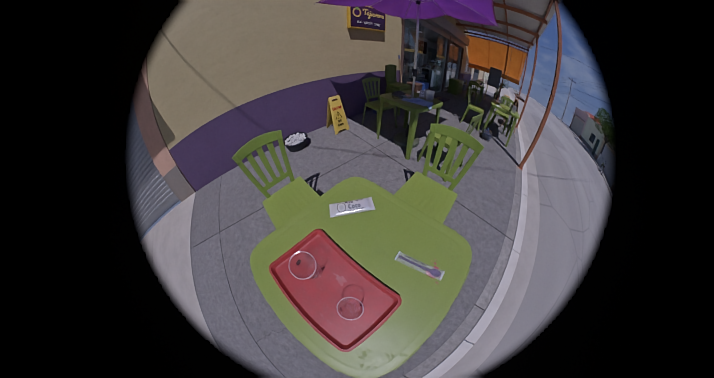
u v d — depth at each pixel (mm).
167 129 588
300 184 1026
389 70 2940
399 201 614
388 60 2897
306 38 1634
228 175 1618
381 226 524
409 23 3945
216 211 1105
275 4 987
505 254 799
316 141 2301
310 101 2270
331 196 635
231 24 750
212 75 953
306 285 328
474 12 956
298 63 1791
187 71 589
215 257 676
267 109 1821
